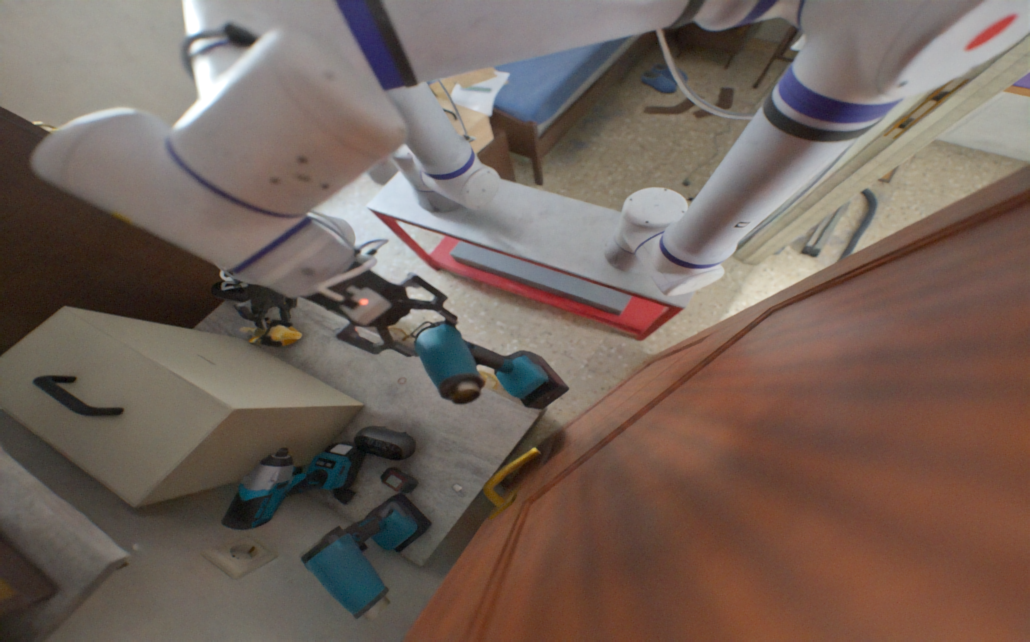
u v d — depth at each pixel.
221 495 0.672
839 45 0.331
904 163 1.939
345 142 0.241
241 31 0.234
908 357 0.174
